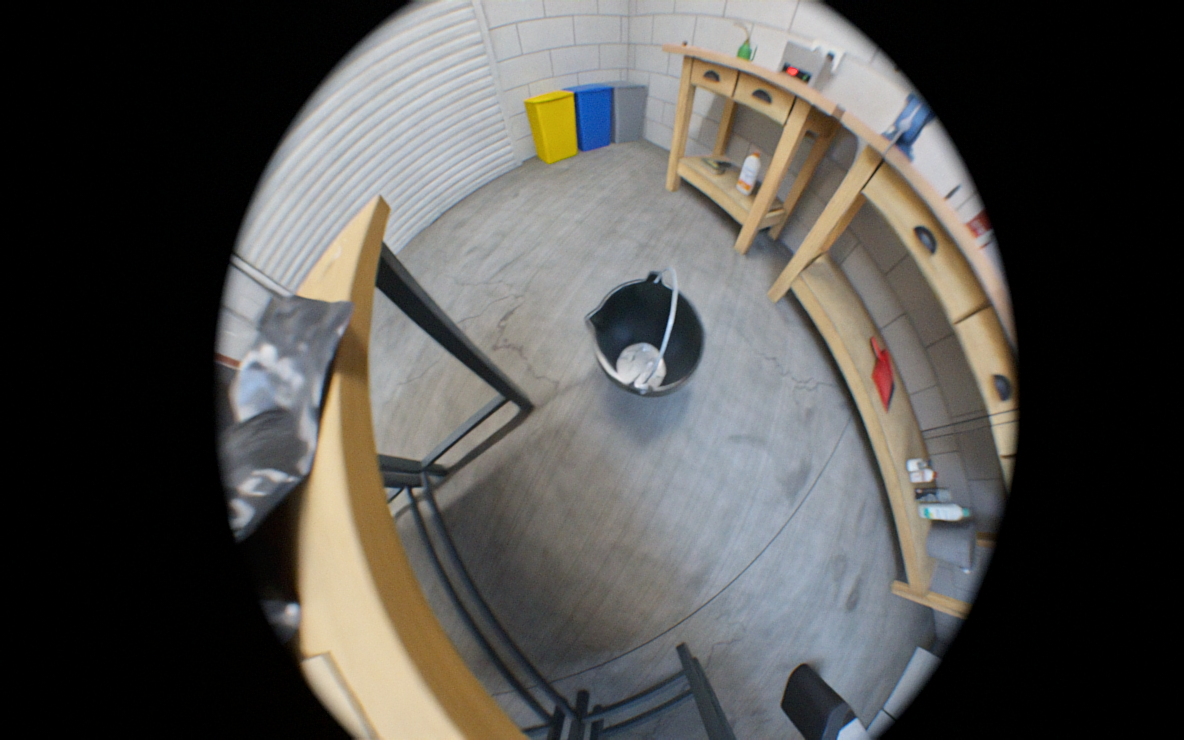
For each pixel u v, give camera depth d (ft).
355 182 1.852
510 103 3.010
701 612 2.183
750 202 2.940
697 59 1.373
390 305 3.492
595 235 3.642
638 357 3.005
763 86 1.137
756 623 2.044
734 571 2.323
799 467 2.642
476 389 2.953
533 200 4.046
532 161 4.717
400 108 1.502
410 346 3.173
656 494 2.631
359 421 0.248
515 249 3.614
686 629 2.118
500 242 3.697
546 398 2.920
